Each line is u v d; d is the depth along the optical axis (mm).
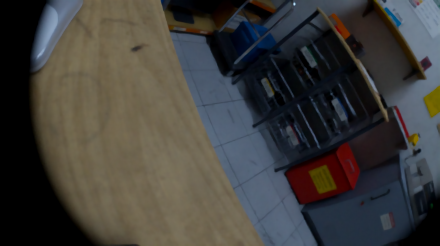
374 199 994
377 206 971
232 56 1620
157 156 127
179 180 128
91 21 133
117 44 147
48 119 75
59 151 74
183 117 162
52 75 88
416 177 920
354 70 1473
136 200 98
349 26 1492
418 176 909
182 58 1449
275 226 1156
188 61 1478
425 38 1044
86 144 92
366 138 1453
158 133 138
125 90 134
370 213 999
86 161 86
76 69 107
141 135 127
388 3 1088
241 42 1650
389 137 1312
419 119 1127
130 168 107
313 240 1283
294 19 1827
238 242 125
